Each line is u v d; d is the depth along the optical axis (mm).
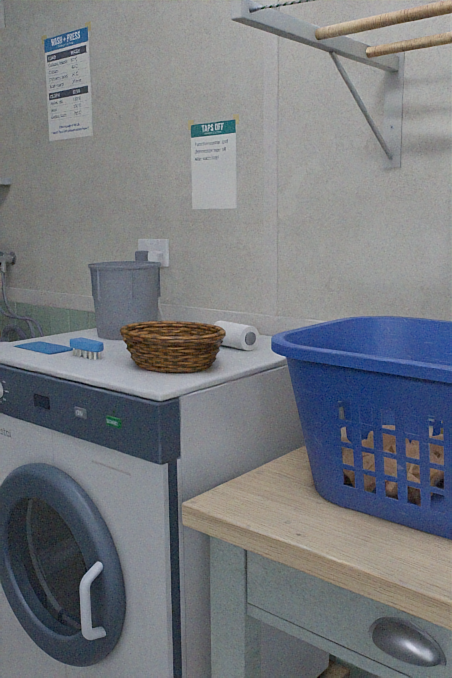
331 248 1499
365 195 1427
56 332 2209
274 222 1582
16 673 1511
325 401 982
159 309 1850
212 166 1685
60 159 2075
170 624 1150
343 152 1446
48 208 2149
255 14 988
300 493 1076
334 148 1459
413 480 987
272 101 1538
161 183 1810
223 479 1219
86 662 1258
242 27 1570
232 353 1379
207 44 1643
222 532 997
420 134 1332
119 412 1138
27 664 1473
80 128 1991
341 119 1438
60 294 2161
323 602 936
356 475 986
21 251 2280
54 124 2067
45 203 2156
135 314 1529
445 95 1289
